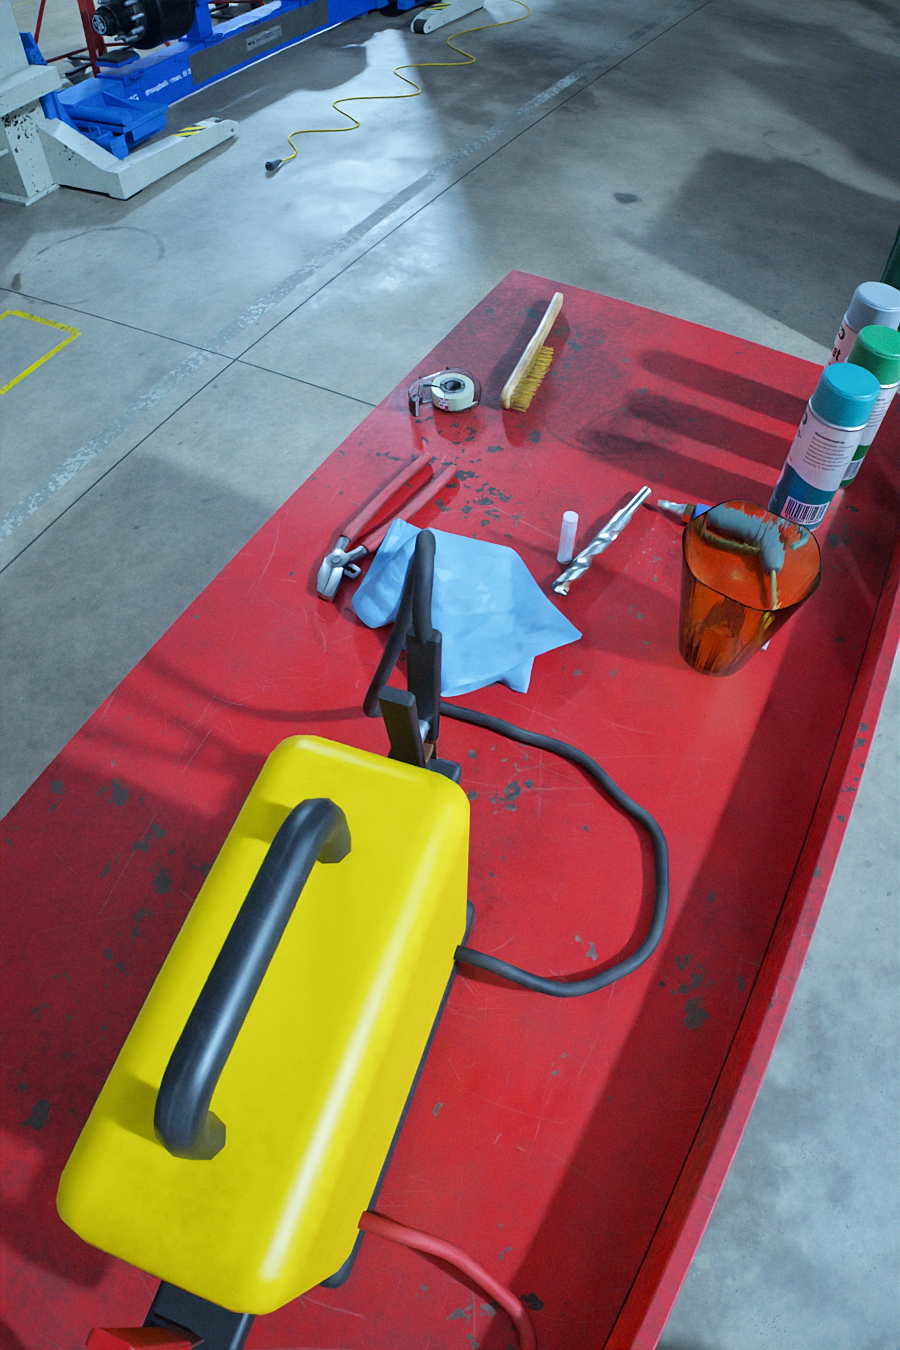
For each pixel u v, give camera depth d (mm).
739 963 675
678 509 950
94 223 3216
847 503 982
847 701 821
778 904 703
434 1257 553
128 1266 544
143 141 3709
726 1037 641
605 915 700
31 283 2953
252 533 2179
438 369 1126
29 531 2196
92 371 2607
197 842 738
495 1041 642
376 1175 539
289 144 3618
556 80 4118
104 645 1975
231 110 3904
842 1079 1417
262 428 2422
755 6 5223
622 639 865
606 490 990
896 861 1656
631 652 855
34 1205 565
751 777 773
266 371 2582
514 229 3109
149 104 3457
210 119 3612
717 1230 1283
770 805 757
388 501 979
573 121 3770
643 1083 622
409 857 449
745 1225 1285
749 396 1098
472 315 1202
